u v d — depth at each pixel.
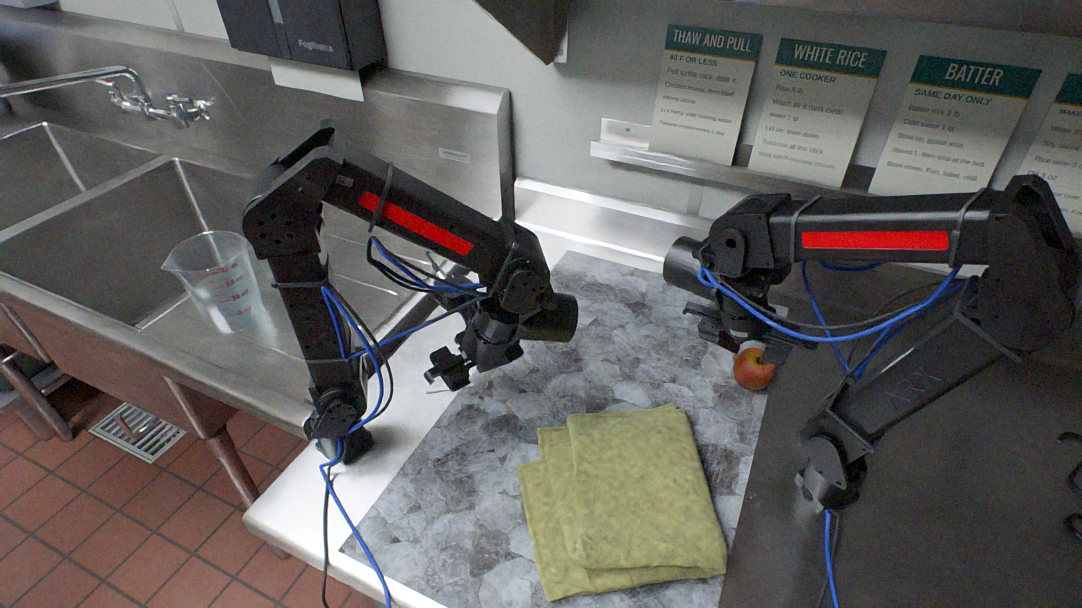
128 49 1.387
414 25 1.088
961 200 0.491
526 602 0.643
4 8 1.535
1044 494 0.744
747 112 0.926
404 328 0.975
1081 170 0.769
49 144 1.647
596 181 1.119
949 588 0.655
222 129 1.414
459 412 0.844
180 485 1.767
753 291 0.655
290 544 0.699
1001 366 0.913
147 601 1.510
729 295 0.659
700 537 0.662
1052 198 0.478
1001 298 0.467
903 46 0.789
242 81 1.287
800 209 0.576
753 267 0.672
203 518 1.686
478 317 0.706
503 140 1.110
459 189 1.203
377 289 1.063
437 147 1.162
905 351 0.583
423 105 1.116
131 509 1.707
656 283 1.071
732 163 0.981
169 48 1.332
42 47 1.529
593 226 1.146
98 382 1.270
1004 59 0.752
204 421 1.185
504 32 1.020
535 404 0.855
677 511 0.690
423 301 1.010
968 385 0.883
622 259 1.129
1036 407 0.851
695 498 0.704
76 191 1.742
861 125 0.851
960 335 0.518
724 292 0.661
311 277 0.597
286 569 1.573
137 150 1.510
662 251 1.112
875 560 0.679
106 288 1.393
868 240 0.534
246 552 1.609
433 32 1.080
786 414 0.842
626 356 0.929
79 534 1.649
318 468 0.774
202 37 1.311
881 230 0.521
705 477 0.740
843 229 0.544
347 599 1.513
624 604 0.641
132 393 1.214
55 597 1.518
